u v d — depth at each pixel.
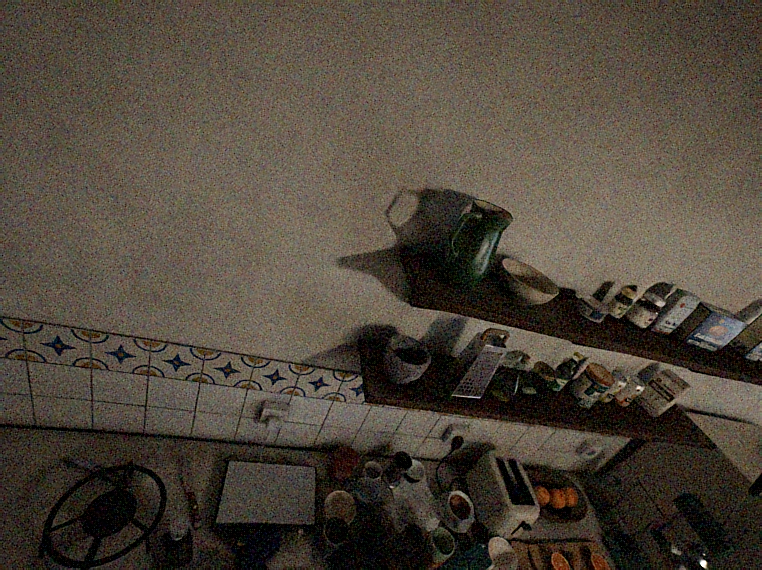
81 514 1.014
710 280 1.227
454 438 1.445
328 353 1.160
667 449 1.600
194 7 0.654
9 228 0.816
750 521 1.325
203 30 0.673
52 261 0.869
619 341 1.013
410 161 0.861
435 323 1.154
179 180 0.810
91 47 0.665
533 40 0.757
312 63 0.725
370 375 1.029
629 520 1.678
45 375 1.038
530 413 1.154
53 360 1.015
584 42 0.773
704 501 1.449
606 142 0.903
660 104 0.870
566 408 1.247
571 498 1.593
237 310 1.021
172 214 0.848
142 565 0.975
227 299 0.997
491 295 0.942
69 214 0.816
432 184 0.900
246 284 0.979
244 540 1.074
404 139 0.831
